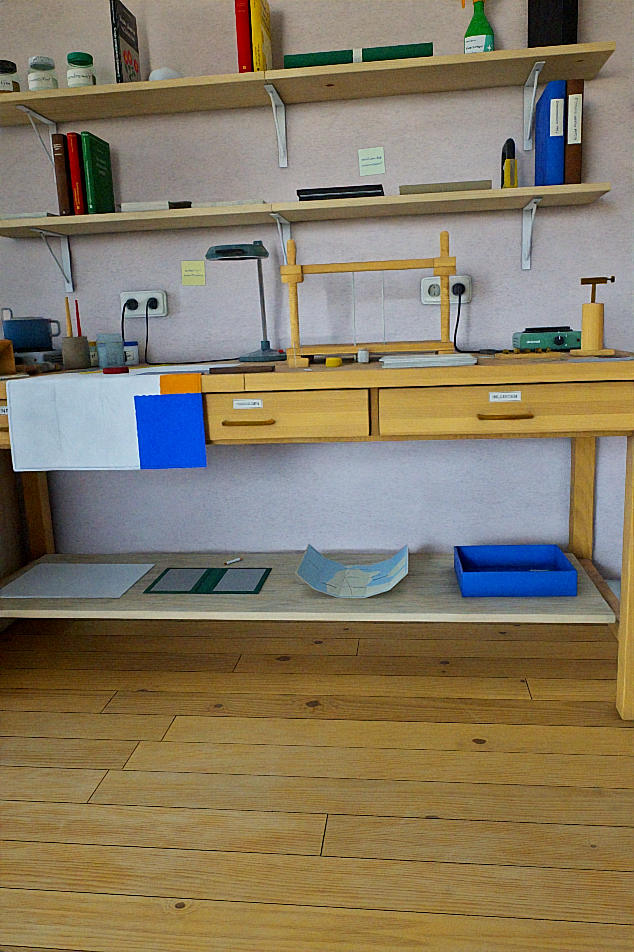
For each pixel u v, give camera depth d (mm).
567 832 1411
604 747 1680
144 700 1979
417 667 2102
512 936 1180
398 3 2155
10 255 2444
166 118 2298
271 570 2267
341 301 2344
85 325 2461
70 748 1766
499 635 2289
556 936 1177
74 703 1978
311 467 2464
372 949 1167
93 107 2194
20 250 2437
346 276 2327
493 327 2304
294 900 1272
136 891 1308
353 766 1647
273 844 1411
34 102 2123
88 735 1819
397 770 1626
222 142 2292
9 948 1197
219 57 2244
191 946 1187
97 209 2196
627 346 2267
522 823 1441
